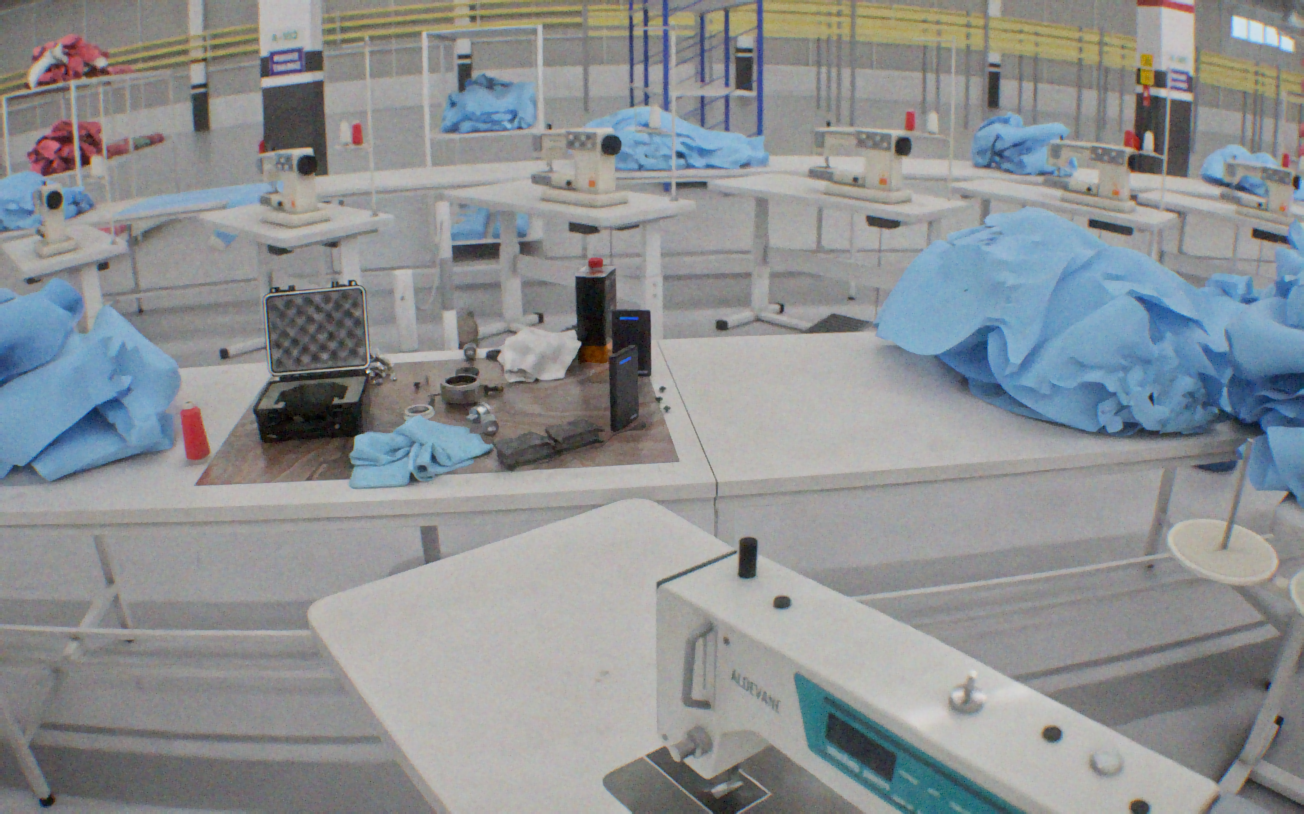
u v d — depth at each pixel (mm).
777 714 681
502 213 4667
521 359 1940
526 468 1540
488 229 6797
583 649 1079
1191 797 468
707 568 789
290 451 1604
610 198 3955
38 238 4233
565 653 1071
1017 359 1613
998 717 568
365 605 1157
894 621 687
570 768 887
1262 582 612
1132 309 1553
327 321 1775
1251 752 1664
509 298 4838
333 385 1759
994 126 5392
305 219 3803
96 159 3679
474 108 6490
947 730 561
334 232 3715
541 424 1714
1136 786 487
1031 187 4871
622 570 1245
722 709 739
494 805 834
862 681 617
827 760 642
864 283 4550
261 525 1442
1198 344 1667
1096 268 1693
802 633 682
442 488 1474
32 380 1429
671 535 1333
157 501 1413
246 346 4642
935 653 642
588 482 1493
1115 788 489
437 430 1626
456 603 1167
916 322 1893
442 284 3383
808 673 641
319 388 1756
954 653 640
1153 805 469
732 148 5181
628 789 859
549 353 1946
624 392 1673
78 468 1495
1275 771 1637
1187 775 488
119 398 1504
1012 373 1673
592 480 1500
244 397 1866
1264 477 1423
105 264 3968
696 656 751
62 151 6752
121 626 2242
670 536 1330
